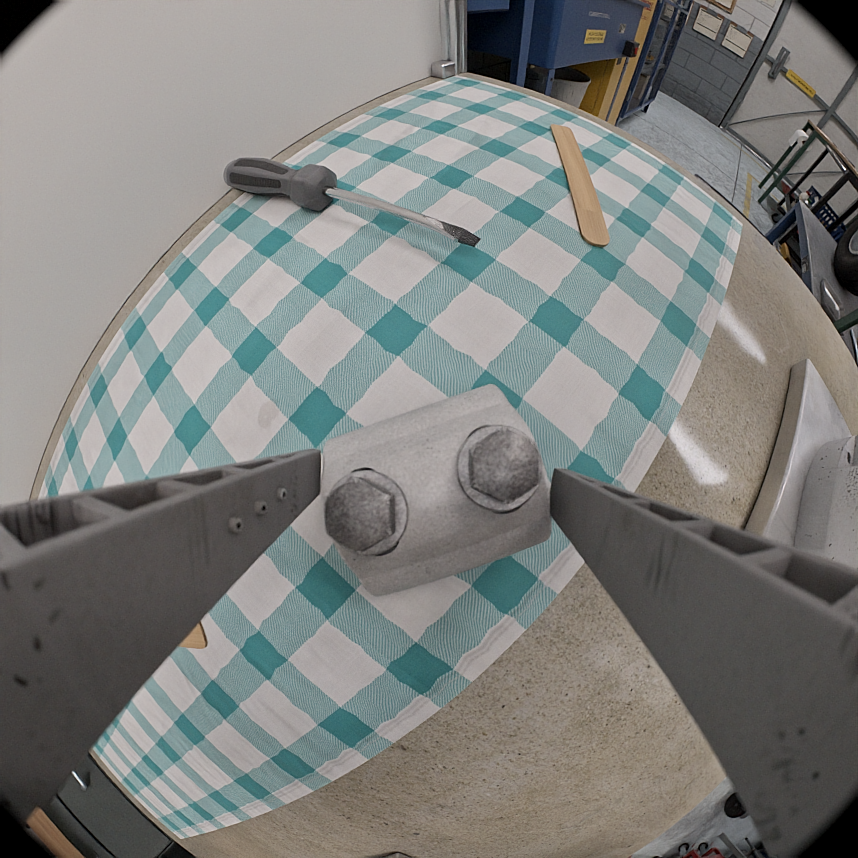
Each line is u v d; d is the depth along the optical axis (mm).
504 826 85
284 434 135
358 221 157
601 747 95
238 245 162
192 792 91
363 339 141
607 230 144
